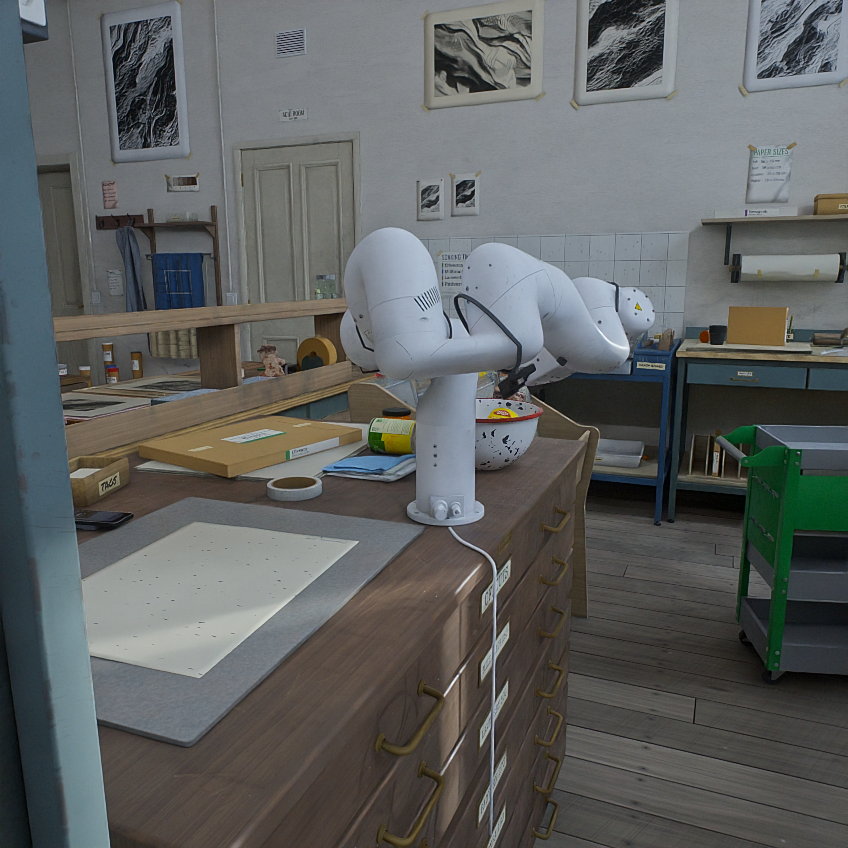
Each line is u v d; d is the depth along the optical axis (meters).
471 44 4.438
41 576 0.348
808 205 3.919
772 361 3.473
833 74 3.760
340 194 4.965
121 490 1.323
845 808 1.778
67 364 6.481
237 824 0.519
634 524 3.787
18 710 0.369
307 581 0.912
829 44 3.744
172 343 5.516
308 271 5.191
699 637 2.611
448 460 1.120
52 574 0.354
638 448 4.203
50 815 0.375
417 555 1.011
